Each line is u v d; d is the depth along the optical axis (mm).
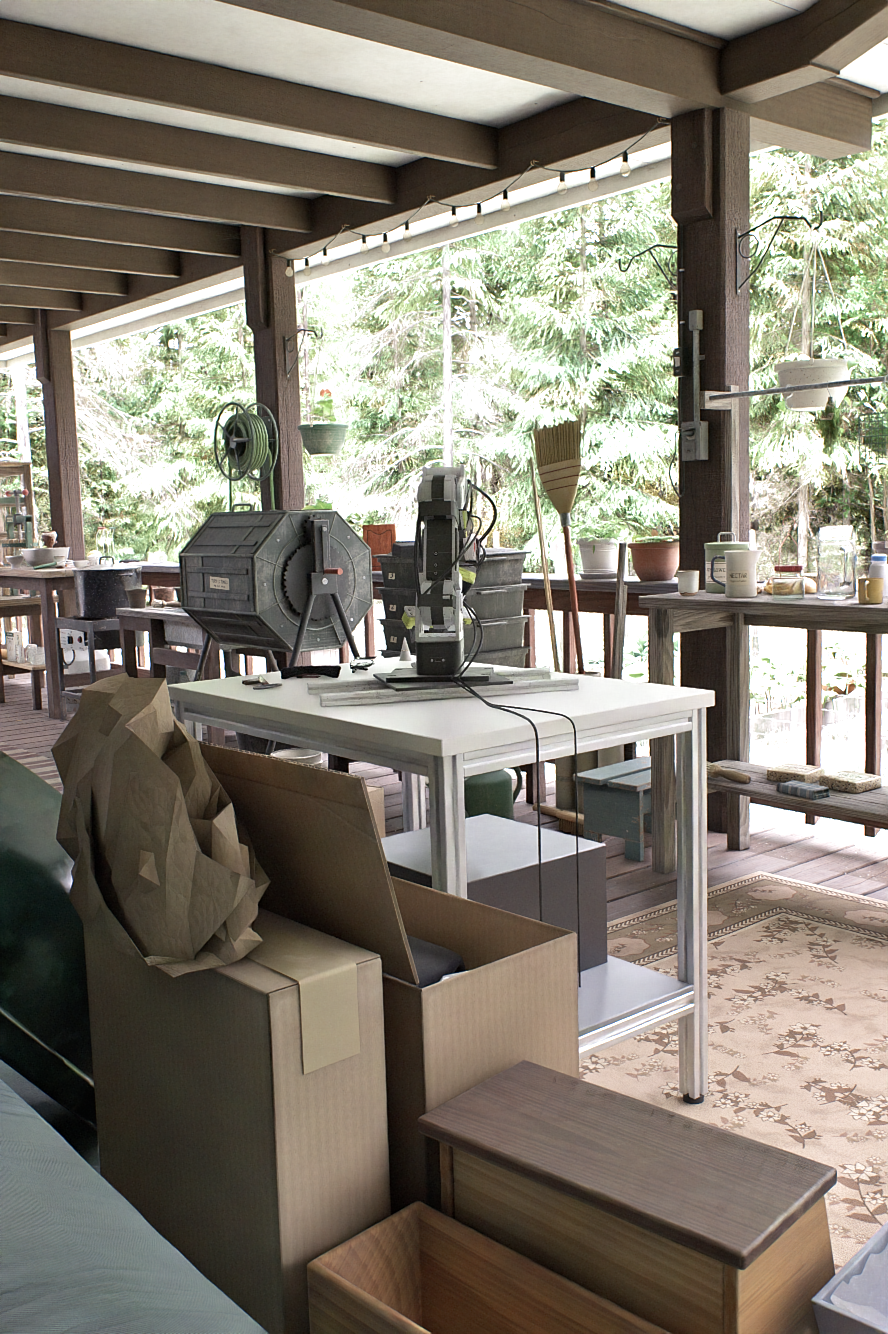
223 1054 883
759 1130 2116
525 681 2173
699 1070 2220
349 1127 885
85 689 1011
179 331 29842
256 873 960
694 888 2159
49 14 3382
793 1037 2476
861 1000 2647
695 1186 792
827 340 24175
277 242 5691
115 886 910
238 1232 893
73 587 6786
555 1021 1016
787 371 3631
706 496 3944
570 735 1940
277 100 3936
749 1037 2481
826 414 3336
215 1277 927
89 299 7265
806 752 3919
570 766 4300
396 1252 883
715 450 3899
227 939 881
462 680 2152
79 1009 1111
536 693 2167
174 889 870
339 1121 878
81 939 1123
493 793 4123
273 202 5335
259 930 951
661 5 3448
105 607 6419
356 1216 895
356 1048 881
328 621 4920
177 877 869
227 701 2237
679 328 3960
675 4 3444
